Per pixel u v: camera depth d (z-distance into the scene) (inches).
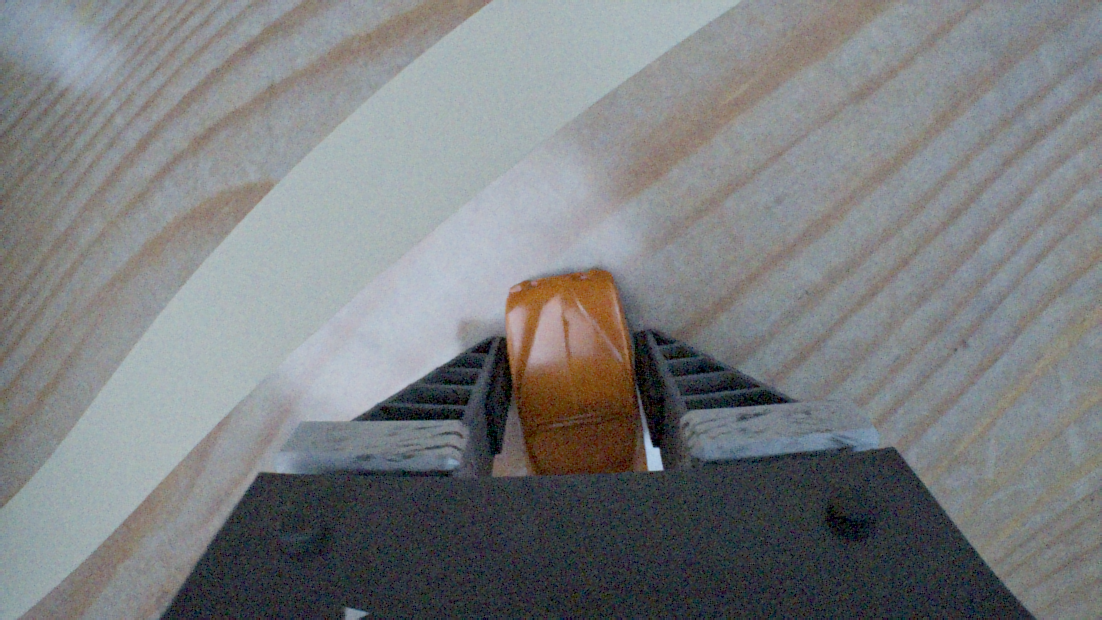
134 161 5.69
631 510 2.34
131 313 5.95
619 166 5.34
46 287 6.03
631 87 5.23
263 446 6.01
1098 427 5.27
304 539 2.14
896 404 5.44
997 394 5.32
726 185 5.29
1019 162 4.96
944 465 5.48
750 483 2.42
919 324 5.31
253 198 5.64
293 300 5.74
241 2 5.35
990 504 5.50
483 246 5.54
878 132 5.09
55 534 6.58
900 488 2.22
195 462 6.14
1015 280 5.14
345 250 5.63
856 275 5.30
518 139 5.37
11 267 6.04
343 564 2.08
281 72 5.44
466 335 5.66
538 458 4.52
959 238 5.15
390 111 5.41
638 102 5.25
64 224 5.89
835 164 5.17
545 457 4.51
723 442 2.90
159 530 6.36
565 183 5.40
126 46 5.51
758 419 3.07
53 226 5.90
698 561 2.02
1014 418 5.34
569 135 5.34
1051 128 4.87
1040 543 5.51
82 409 6.22
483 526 2.30
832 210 5.24
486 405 4.15
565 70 5.25
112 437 6.22
